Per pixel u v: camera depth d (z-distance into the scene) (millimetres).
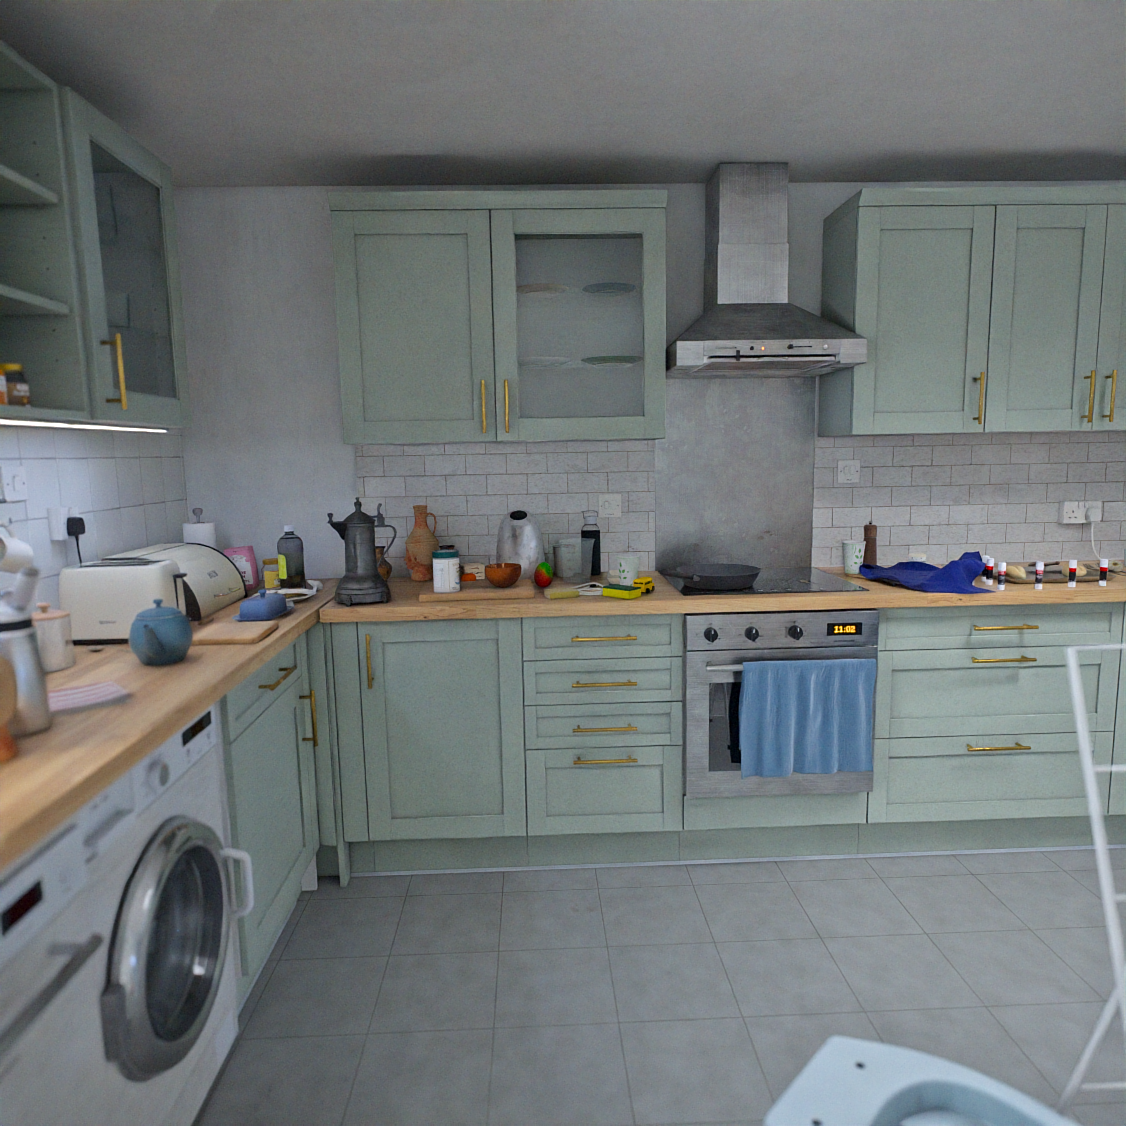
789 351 2503
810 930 2287
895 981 2062
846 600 2455
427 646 2474
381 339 2584
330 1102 1710
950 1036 1867
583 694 2506
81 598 1967
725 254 2682
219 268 2841
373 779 2518
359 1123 1655
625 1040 1874
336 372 2905
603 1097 1710
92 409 1796
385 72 1990
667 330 2930
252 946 1917
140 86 2040
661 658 2500
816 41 1879
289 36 1812
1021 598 2476
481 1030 1915
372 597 2449
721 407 2968
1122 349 2680
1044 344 2668
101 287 1817
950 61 1989
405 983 2091
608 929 2310
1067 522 3044
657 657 2502
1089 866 2604
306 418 2924
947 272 2623
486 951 2219
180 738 1617
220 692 1659
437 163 2619
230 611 2392
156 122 2260
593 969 2133
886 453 3015
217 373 2890
